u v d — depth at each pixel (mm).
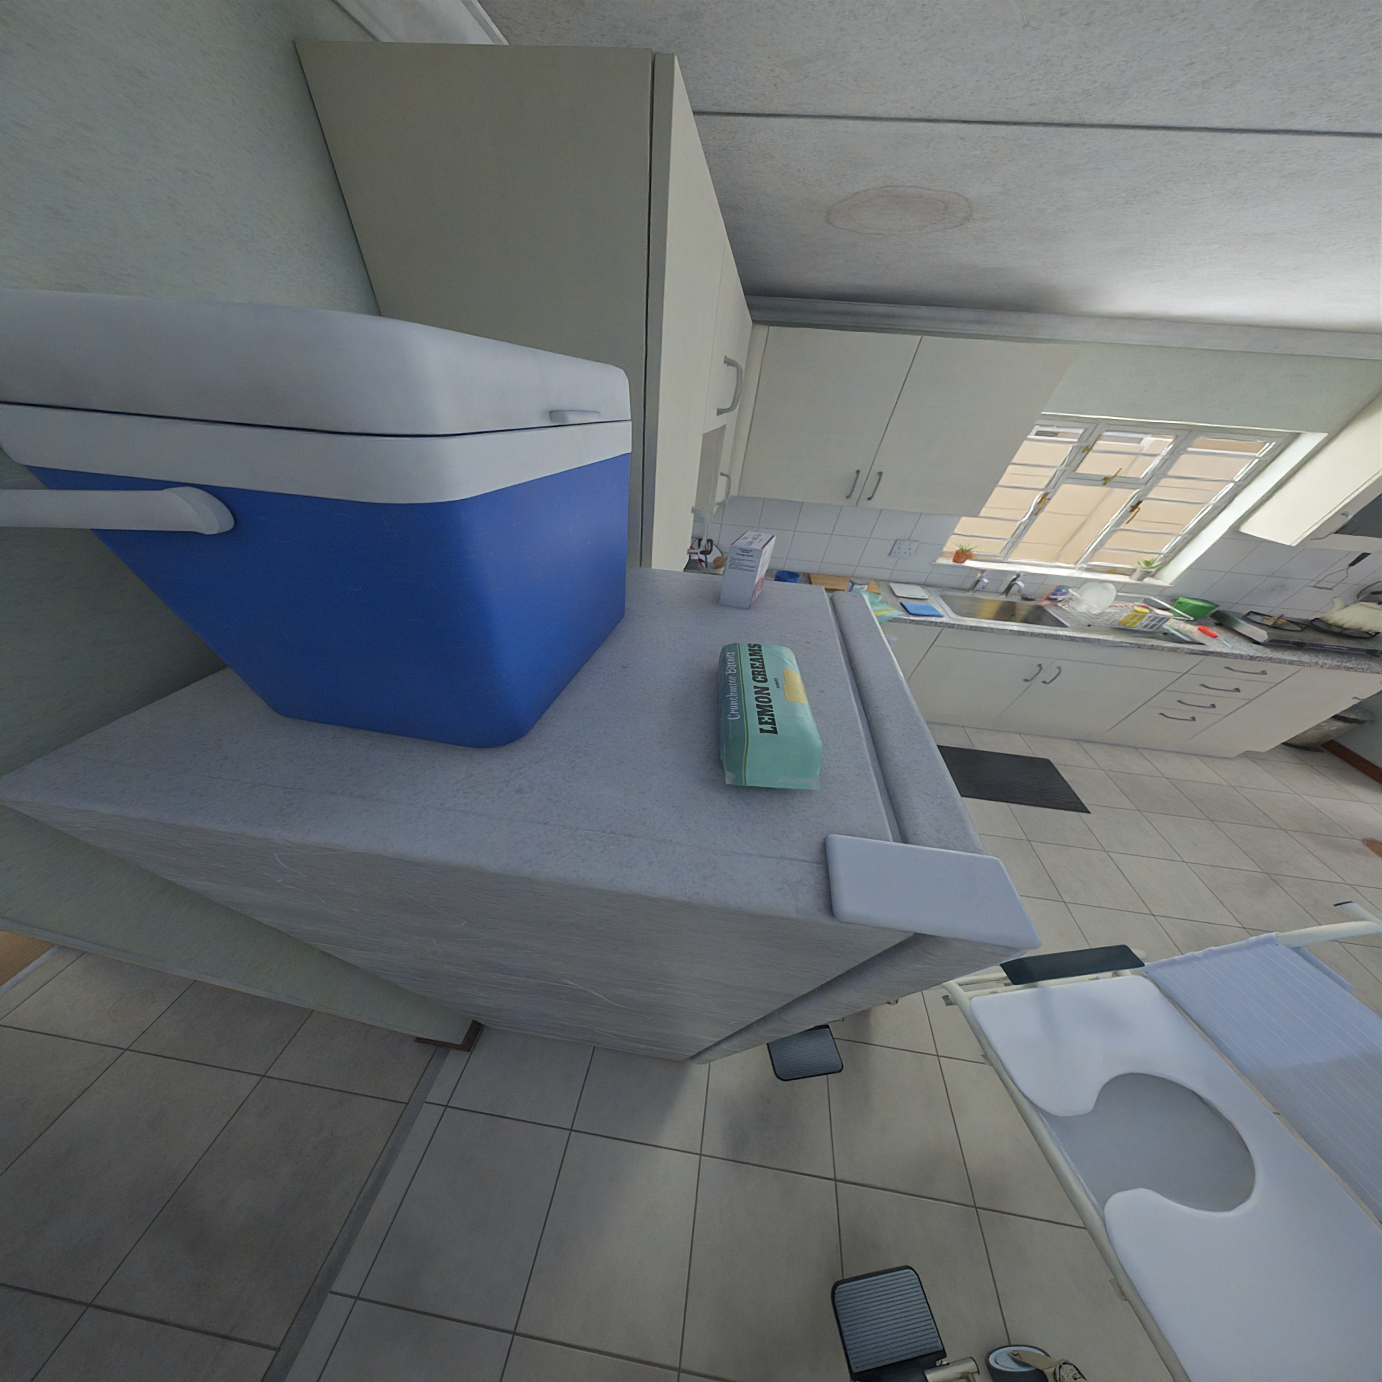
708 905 243
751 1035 630
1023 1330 937
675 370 599
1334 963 1646
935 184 801
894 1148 1157
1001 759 2507
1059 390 1875
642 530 682
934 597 2421
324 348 148
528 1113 1168
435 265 485
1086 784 2384
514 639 284
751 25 492
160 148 325
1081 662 2240
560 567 322
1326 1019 844
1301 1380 639
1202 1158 915
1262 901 1848
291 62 391
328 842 257
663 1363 879
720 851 268
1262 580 2325
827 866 264
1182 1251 735
